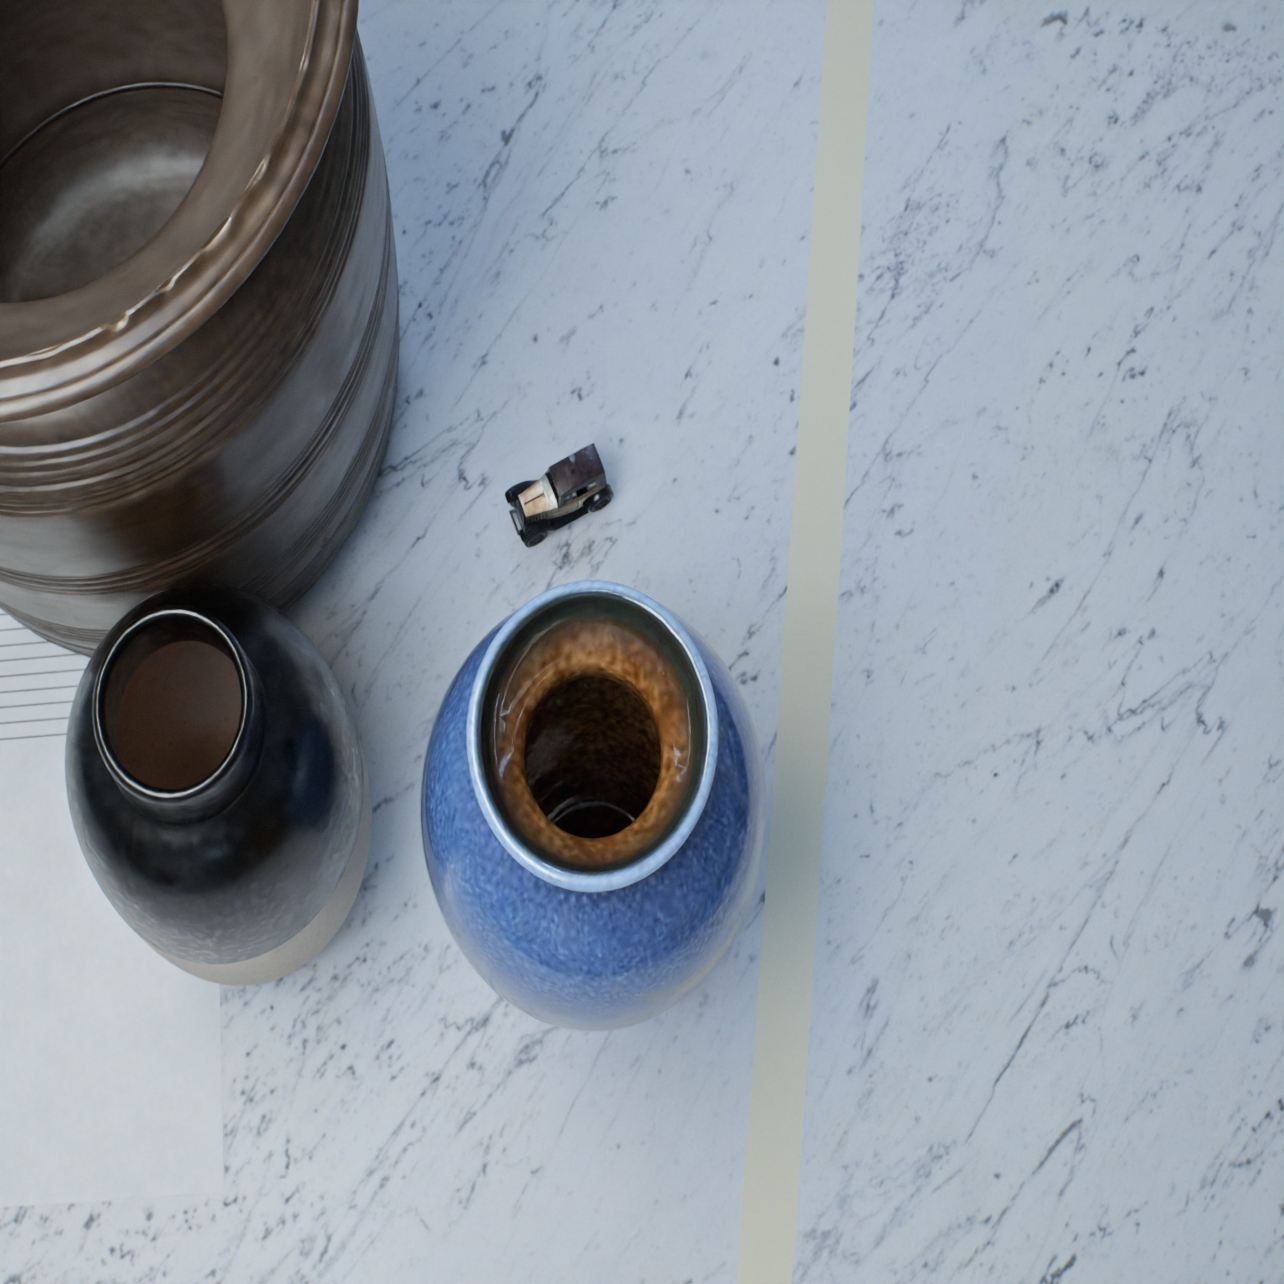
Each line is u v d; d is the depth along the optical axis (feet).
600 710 3.197
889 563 3.513
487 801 2.559
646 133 3.693
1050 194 3.686
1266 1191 3.277
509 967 2.762
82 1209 3.226
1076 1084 3.313
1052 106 3.728
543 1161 3.265
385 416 3.326
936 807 3.416
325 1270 3.216
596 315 3.607
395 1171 3.255
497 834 2.554
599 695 3.170
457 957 3.338
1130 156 3.709
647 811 2.641
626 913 2.692
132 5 3.325
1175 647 3.491
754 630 3.480
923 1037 3.326
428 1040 3.305
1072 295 3.640
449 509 3.517
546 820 2.636
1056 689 3.468
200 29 3.359
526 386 3.573
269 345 2.719
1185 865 3.402
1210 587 3.518
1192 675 3.480
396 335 3.293
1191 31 3.775
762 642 3.475
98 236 3.527
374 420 3.226
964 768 3.432
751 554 3.511
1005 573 3.514
